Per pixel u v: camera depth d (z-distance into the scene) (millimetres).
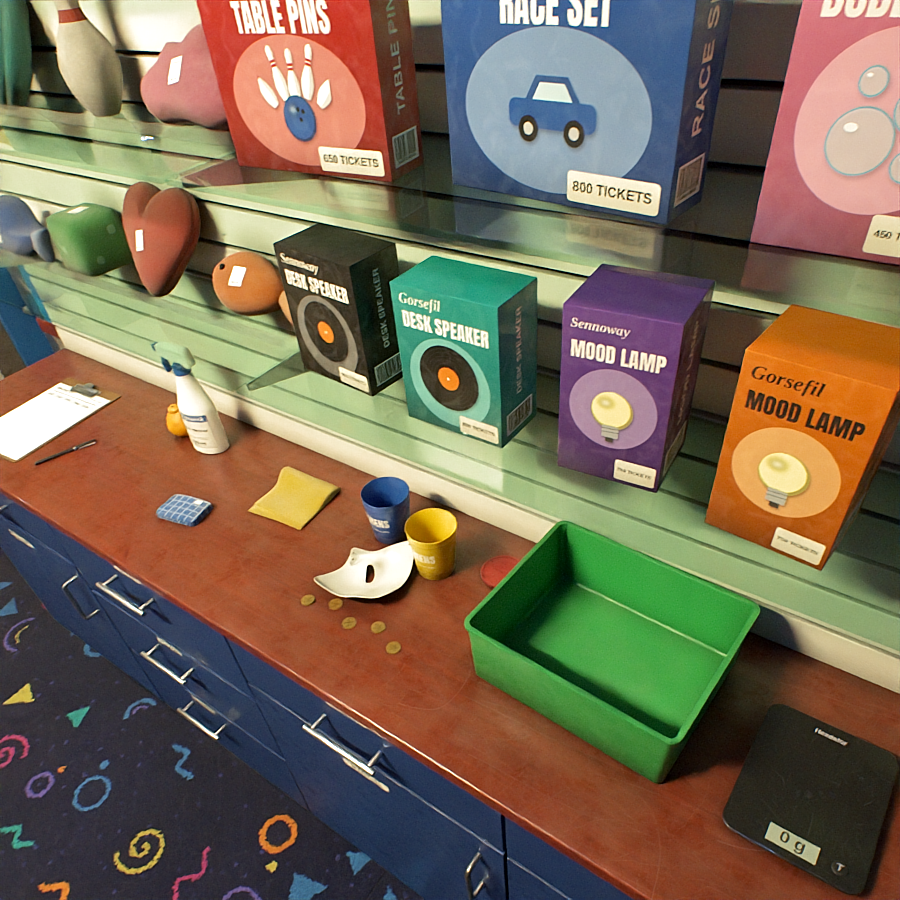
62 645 2413
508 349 843
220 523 1431
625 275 776
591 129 635
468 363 867
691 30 539
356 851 1820
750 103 692
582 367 777
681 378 753
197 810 1937
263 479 1527
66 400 1837
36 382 1930
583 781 970
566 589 1222
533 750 1010
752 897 848
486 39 651
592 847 905
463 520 1378
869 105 496
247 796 1955
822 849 864
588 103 623
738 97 695
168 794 1979
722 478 744
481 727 1044
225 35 784
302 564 1325
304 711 1276
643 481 835
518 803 955
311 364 1105
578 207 688
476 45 661
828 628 1041
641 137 610
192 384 1503
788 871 866
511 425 923
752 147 714
